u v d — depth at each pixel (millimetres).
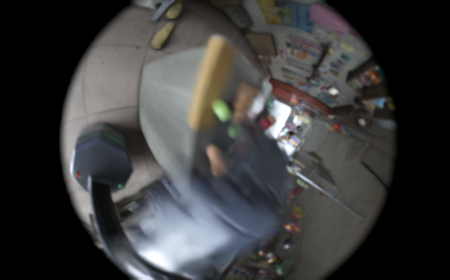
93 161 178
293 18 270
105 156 258
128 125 497
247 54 1138
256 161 52
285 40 659
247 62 170
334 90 867
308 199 1914
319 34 267
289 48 776
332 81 786
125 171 415
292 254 832
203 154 235
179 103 181
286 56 1012
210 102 159
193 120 160
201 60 125
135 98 459
